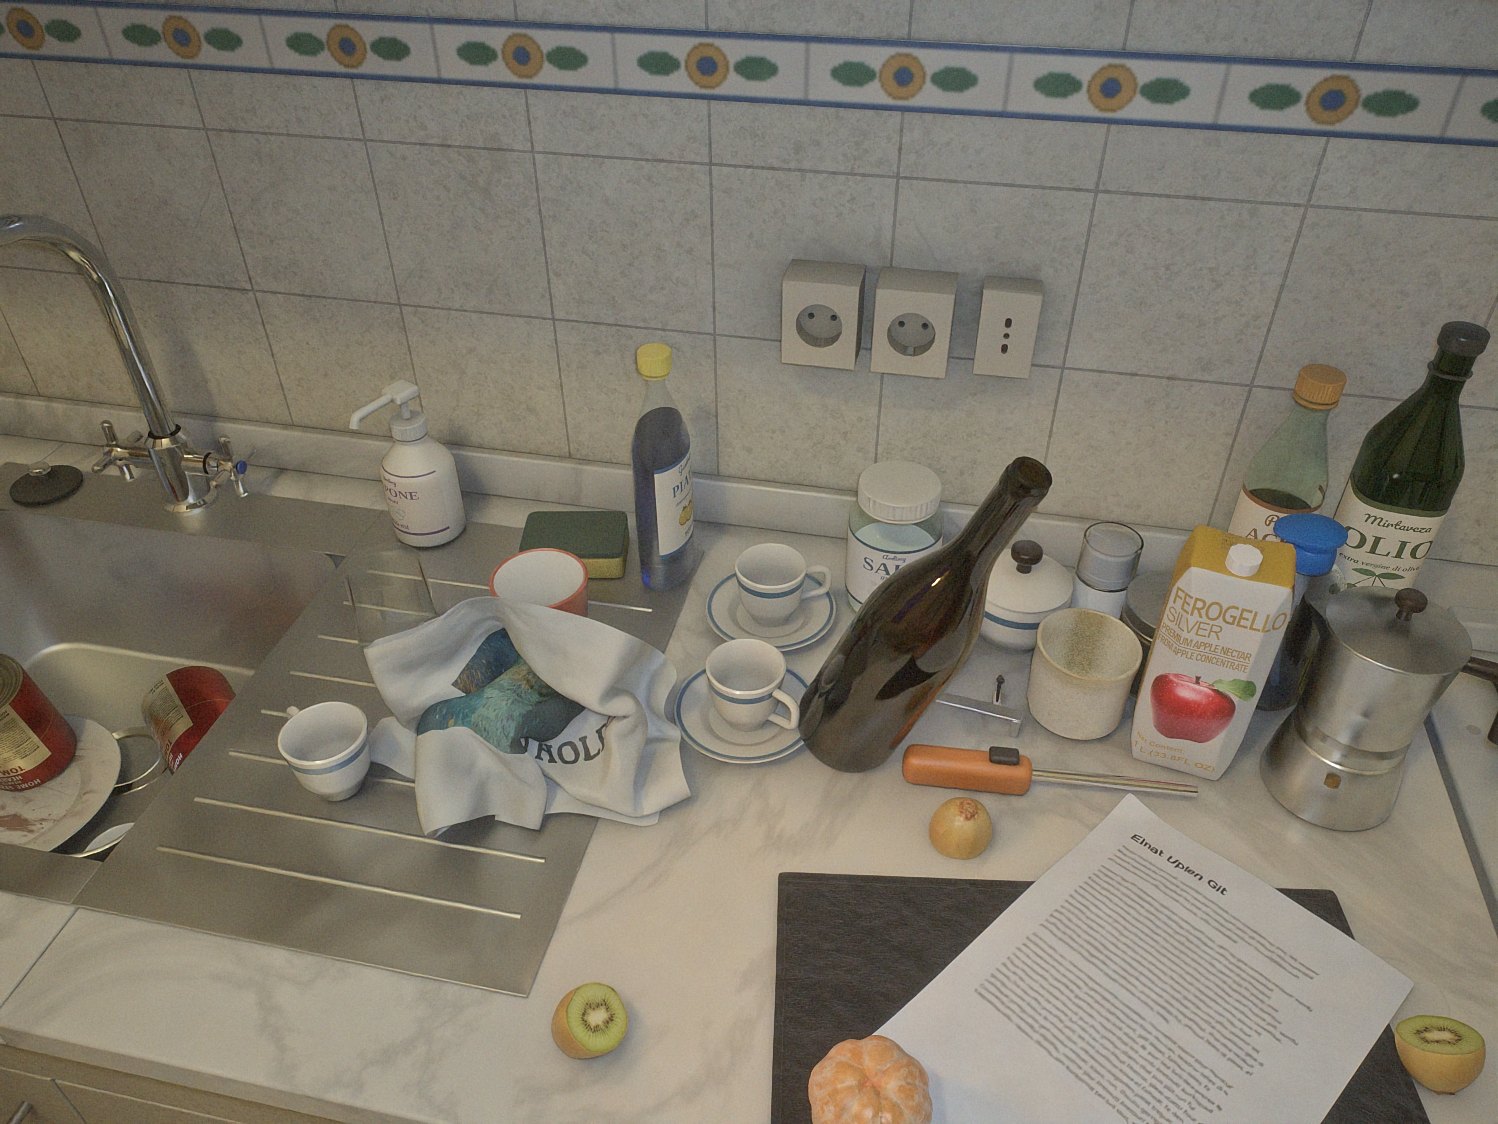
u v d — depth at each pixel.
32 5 0.937
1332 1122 0.648
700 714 0.896
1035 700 0.880
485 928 0.754
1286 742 0.823
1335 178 0.811
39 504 1.139
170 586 1.148
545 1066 0.681
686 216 0.933
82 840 1.023
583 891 0.779
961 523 1.049
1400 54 0.755
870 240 0.912
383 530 1.102
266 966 0.735
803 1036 0.690
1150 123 0.812
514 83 0.892
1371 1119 0.650
